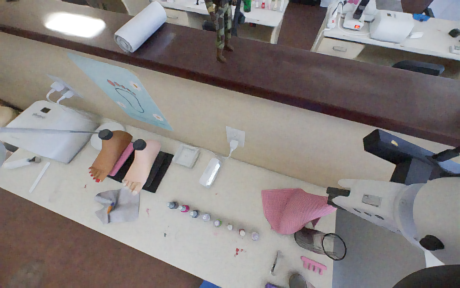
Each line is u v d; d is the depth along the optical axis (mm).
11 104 1557
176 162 710
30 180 693
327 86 292
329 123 336
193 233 602
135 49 326
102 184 686
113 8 1855
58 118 682
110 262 1130
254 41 356
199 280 1085
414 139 299
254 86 294
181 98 442
